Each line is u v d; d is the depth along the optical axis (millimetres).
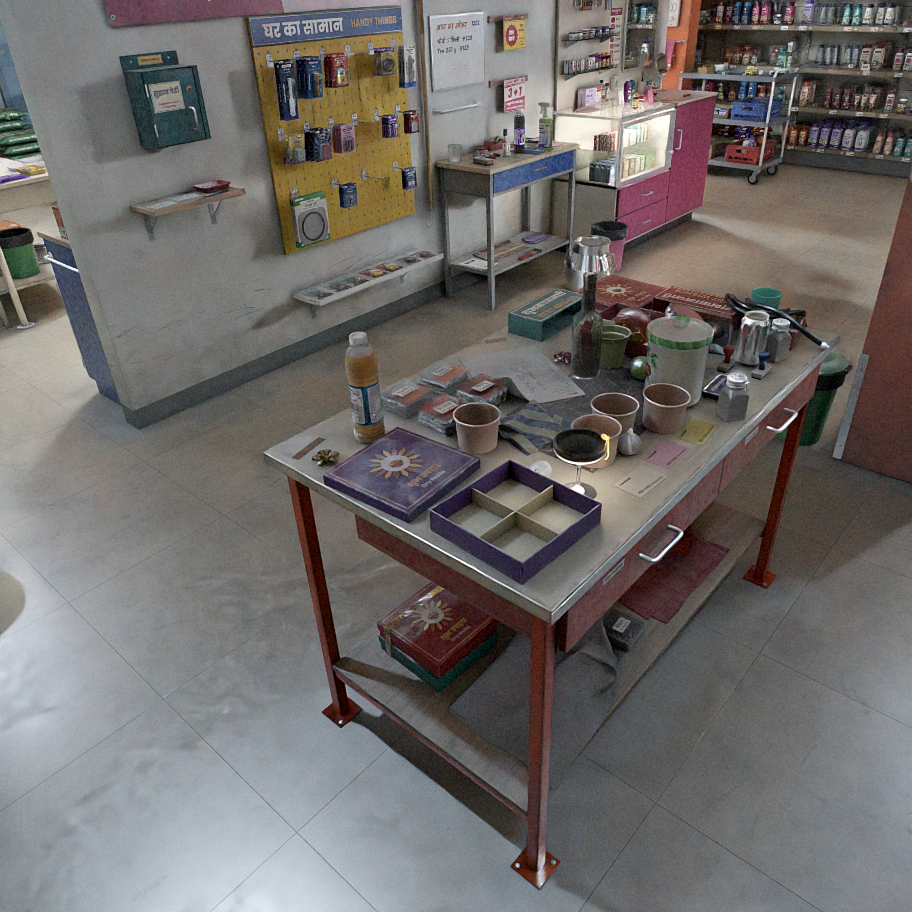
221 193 3048
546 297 2073
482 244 4728
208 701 2052
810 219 5724
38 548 2653
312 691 2068
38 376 3874
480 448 1504
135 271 3090
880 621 2200
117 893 1614
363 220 3901
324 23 3334
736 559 2154
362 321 4167
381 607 2337
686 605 2006
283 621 2302
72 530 2736
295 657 2176
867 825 1676
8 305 4810
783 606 2270
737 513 2335
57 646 2246
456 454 1469
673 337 1549
